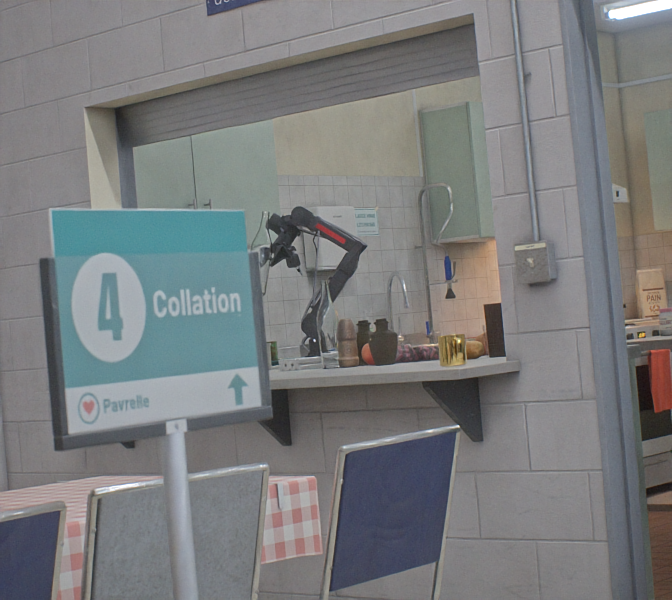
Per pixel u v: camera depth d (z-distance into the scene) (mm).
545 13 4671
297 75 5590
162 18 5787
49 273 1521
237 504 2740
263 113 5755
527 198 4733
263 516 2788
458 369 4551
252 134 7207
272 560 3566
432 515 3221
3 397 6482
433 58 5206
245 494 2749
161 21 5791
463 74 5147
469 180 8405
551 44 4661
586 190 4606
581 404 4620
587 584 4616
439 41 5165
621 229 9977
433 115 8555
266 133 7273
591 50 4677
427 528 3216
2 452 6477
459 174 8448
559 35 4641
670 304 9904
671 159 9515
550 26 4661
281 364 5883
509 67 4764
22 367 6392
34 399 6345
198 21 5661
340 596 5271
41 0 6256
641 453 5167
